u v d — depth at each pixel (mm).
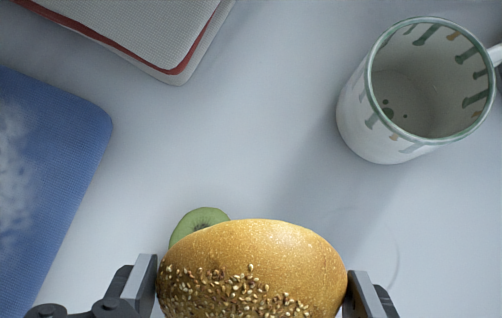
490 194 416
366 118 341
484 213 413
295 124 416
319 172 411
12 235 373
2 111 385
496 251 409
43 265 373
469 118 341
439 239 408
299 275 186
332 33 429
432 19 332
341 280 200
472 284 404
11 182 379
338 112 404
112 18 375
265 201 406
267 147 412
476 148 421
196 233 198
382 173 414
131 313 167
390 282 401
